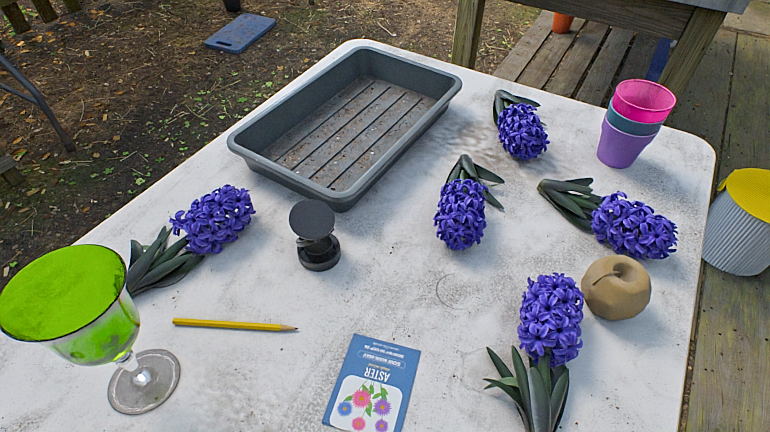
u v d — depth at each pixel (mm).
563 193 696
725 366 1329
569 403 506
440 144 804
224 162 761
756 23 2808
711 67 2451
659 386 522
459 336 558
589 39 2089
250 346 544
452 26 2724
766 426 1221
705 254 1576
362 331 559
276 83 2270
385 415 492
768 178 1491
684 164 780
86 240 645
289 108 803
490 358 539
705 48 1232
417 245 651
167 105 2128
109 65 2349
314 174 743
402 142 718
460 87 830
